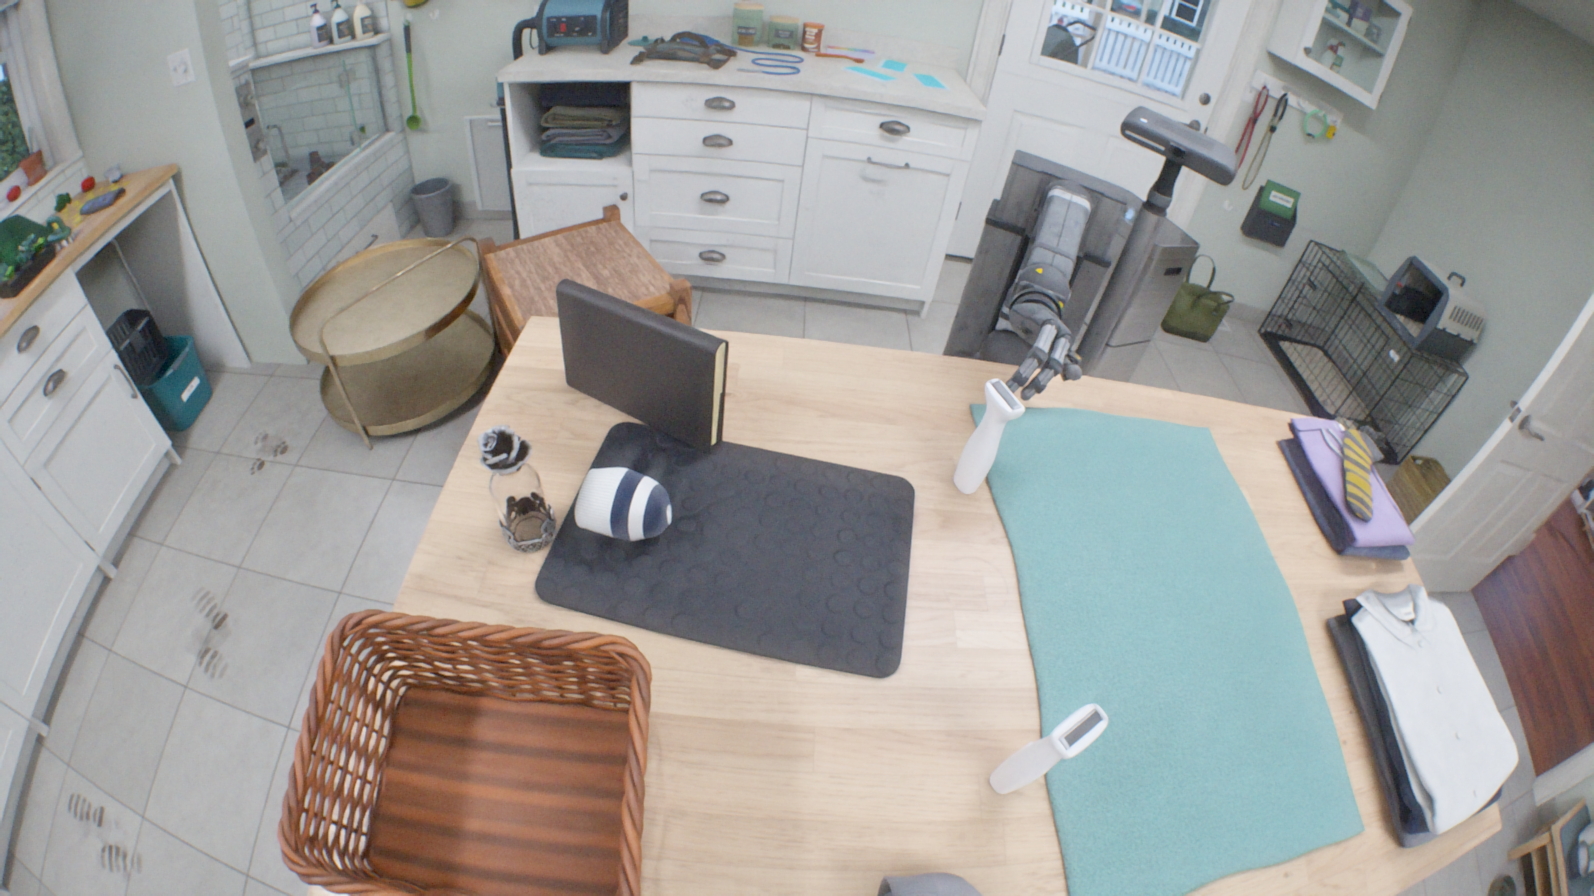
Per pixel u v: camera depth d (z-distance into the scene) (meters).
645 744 0.391
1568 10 0.682
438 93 2.289
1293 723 0.529
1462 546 1.536
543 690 0.483
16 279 0.788
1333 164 2.225
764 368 0.826
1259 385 2.563
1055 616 0.610
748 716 0.520
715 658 0.554
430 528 0.606
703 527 0.644
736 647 0.559
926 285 2.367
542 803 0.438
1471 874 0.959
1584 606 1.760
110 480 1.257
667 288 1.658
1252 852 0.433
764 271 2.355
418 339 1.605
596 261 1.723
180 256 1.548
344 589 1.444
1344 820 0.443
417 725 0.462
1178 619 0.617
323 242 2.015
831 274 2.363
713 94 1.849
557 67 1.773
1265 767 0.496
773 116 1.903
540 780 0.451
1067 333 0.642
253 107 1.419
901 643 0.577
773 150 1.994
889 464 0.735
